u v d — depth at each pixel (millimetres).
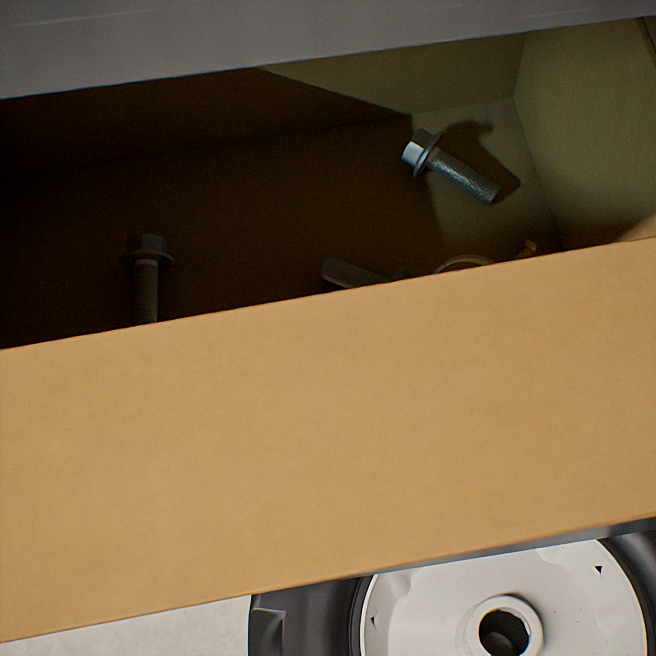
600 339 379
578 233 564
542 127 592
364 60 585
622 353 376
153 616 641
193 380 373
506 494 353
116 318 580
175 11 213
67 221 603
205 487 355
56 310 581
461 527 348
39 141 591
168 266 584
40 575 342
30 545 347
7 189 612
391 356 377
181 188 612
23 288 587
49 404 370
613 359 375
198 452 361
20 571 343
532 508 351
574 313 384
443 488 354
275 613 578
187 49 222
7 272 591
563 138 561
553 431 363
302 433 364
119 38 216
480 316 384
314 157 621
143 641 636
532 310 385
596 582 608
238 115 604
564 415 366
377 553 344
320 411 367
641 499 352
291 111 610
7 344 573
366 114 624
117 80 227
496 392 370
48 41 214
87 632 638
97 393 372
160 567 343
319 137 626
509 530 347
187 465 359
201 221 604
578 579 615
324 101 608
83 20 211
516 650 621
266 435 364
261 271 591
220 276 590
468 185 600
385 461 359
